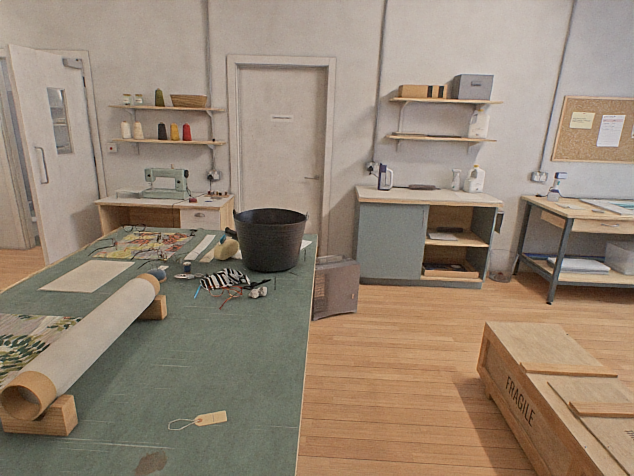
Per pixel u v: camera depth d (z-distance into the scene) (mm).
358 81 3922
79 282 1619
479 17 3701
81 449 826
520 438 1994
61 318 1336
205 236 2290
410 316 3367
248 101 4120
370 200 3639
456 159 4110
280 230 1692
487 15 3693
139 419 911
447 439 2076
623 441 1547
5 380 1023
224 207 3927
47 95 3528
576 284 3598
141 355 1151
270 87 4067
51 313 1372
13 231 4595
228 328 1312
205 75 3971
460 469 1899
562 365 2010
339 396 2371
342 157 4158
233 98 4012
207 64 3939
